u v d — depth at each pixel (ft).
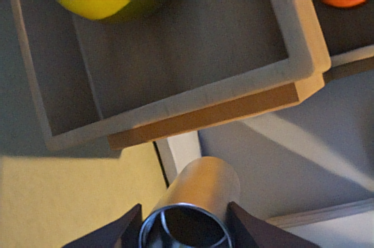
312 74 0.355
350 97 0.983
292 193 1.134
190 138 1.218
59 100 0.629
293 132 1.096
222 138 1.233
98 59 0.685
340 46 0.918
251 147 1.182
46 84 0.610
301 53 0.354
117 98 0.677
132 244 0.498
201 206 0.507
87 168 0.893
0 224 0.648
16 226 0.679
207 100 0.422
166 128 0.663
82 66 0.698
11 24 0.778
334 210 1.038
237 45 0.533
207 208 0.509
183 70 0.590
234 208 0.555
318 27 0.463
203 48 0.563
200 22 0.557
